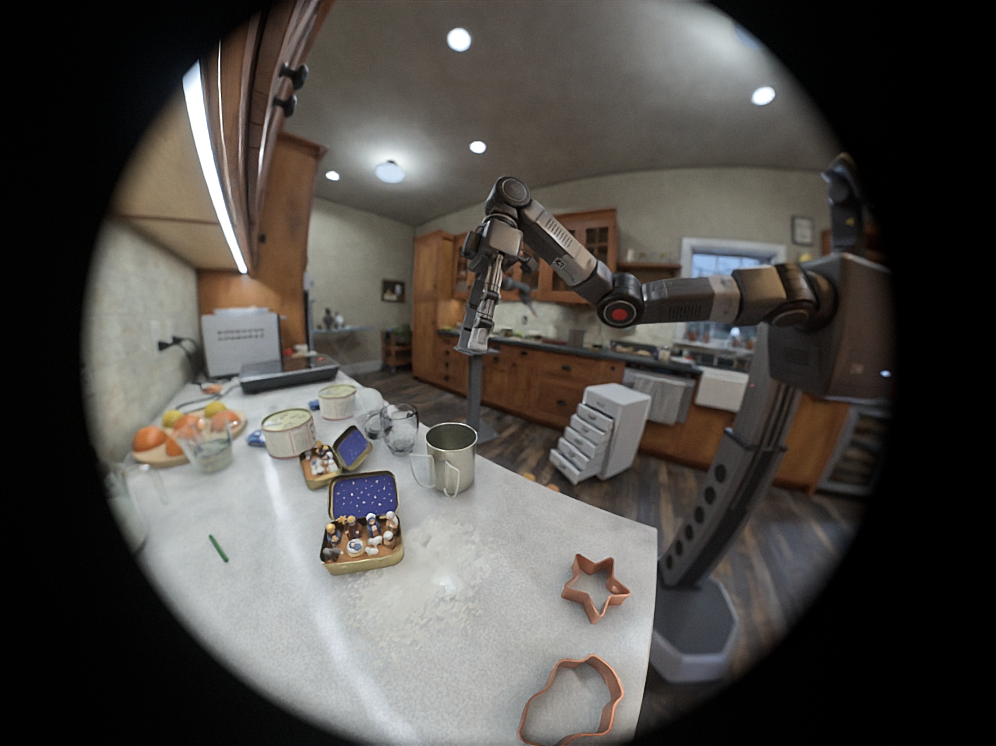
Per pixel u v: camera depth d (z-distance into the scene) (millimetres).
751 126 788
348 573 162
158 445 192
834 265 155
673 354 1755
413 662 96
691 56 553
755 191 1188
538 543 227
